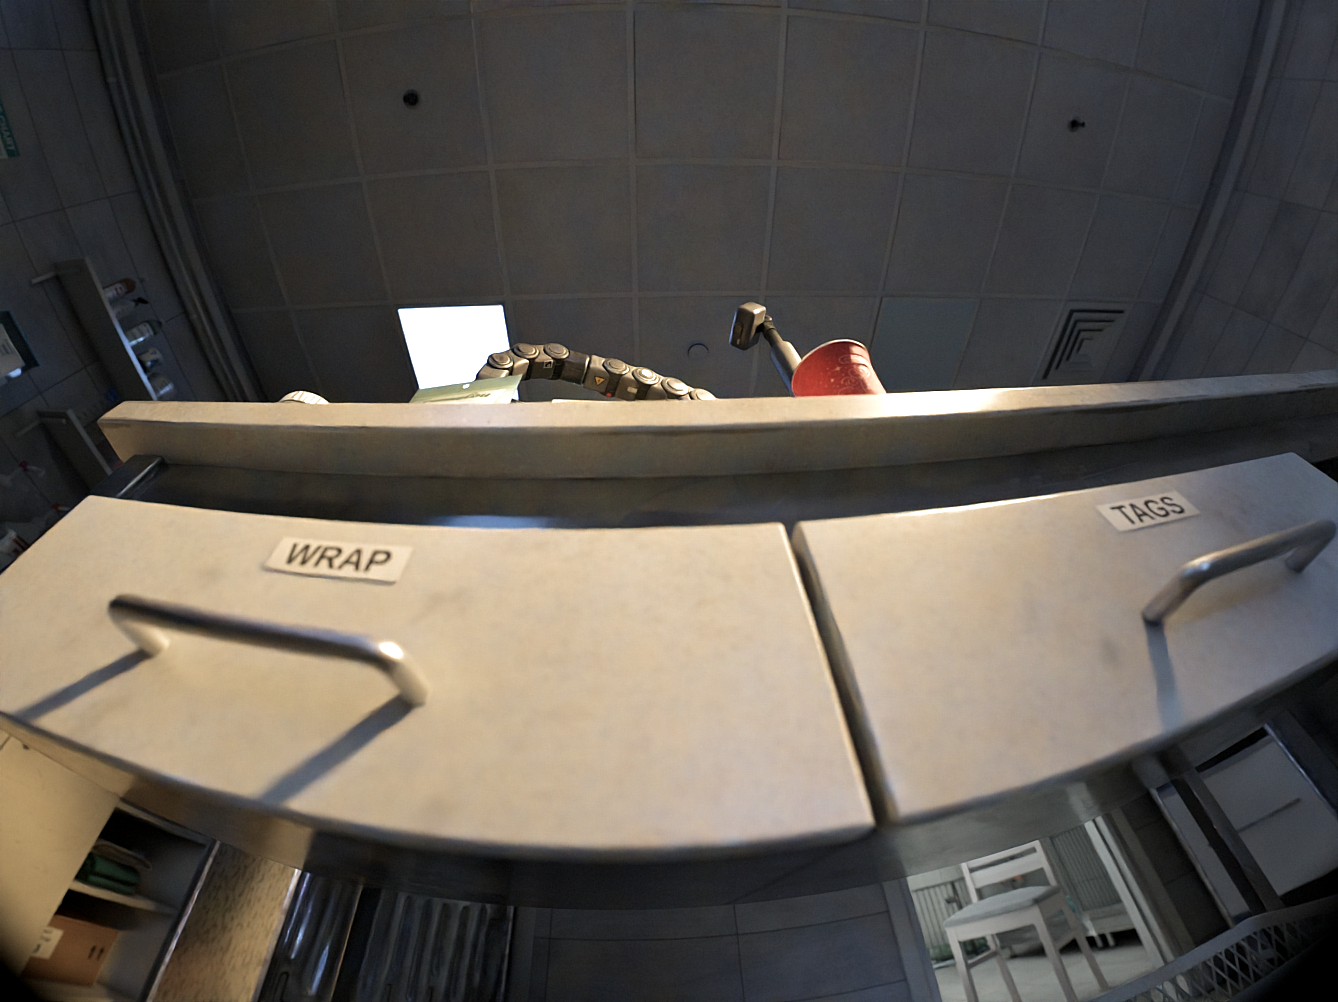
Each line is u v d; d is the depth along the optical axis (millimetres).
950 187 1879
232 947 576
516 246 1980
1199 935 700
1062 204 1905
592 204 1903
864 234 1988
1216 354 1857
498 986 837
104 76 1255
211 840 1051
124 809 813
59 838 609
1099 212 1920
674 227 1961
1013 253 2033
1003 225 1963
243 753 113
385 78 1608
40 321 1120
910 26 1563
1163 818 1038
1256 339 1636
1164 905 807
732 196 1900
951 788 110
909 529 207
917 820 104
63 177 1163
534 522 250
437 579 186
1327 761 650
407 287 2052
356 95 1630
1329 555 149
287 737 121
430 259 1992
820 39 1594
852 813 108
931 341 2259
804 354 2287
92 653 129
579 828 108
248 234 1878
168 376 1687
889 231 1981
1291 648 117
